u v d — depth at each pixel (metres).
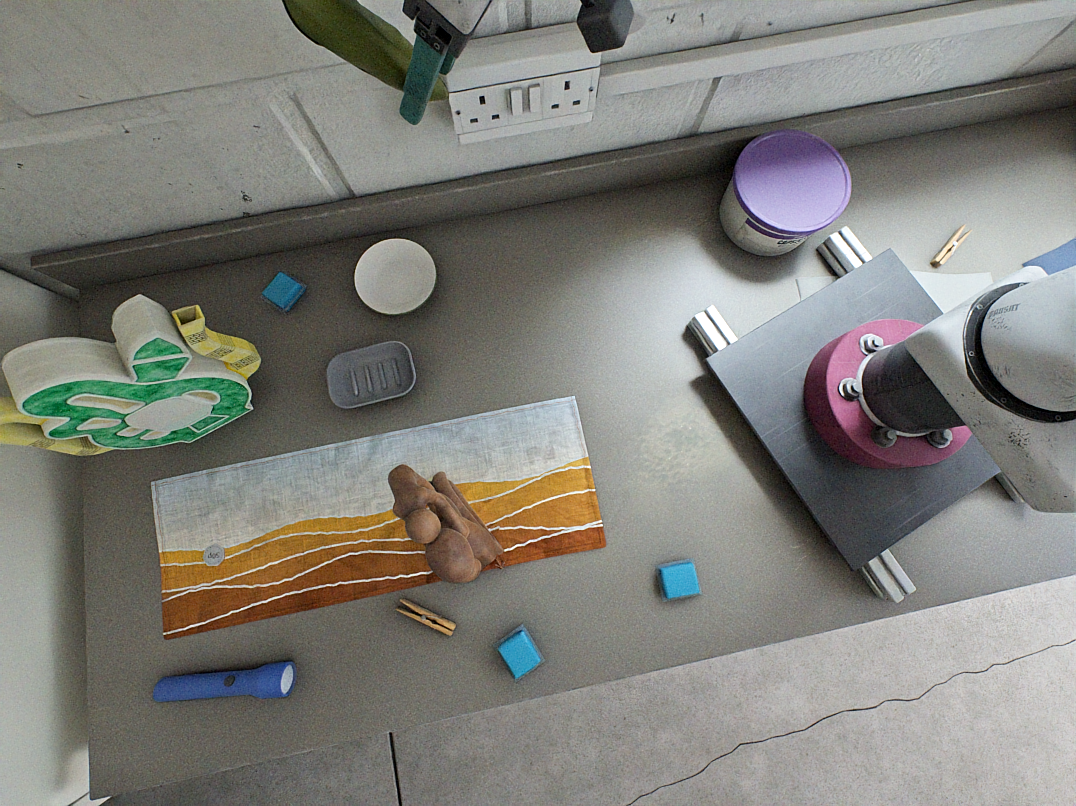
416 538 0.368
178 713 0.522
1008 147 0.665
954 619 1.398
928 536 0.562
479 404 0.591
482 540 0.497
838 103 0.602
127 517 0.563
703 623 0.542
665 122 0.572
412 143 0.522
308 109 0.455
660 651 0.536
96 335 0.608
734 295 0.621
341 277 0.624
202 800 1.302
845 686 1.362
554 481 0.571
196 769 0.512
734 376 0.561
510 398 0.593
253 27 0.374
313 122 0.470
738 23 0.465
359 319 0.613
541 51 0.412
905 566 0.555
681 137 0.610
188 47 0.378
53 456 0.594
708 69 0.484
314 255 0.630
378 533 0.560
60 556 0.578
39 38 0.351
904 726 1.342
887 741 1.335
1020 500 0.560
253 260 0.629
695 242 0.635
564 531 0.560
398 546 0.557
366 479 0.572
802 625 0.542
